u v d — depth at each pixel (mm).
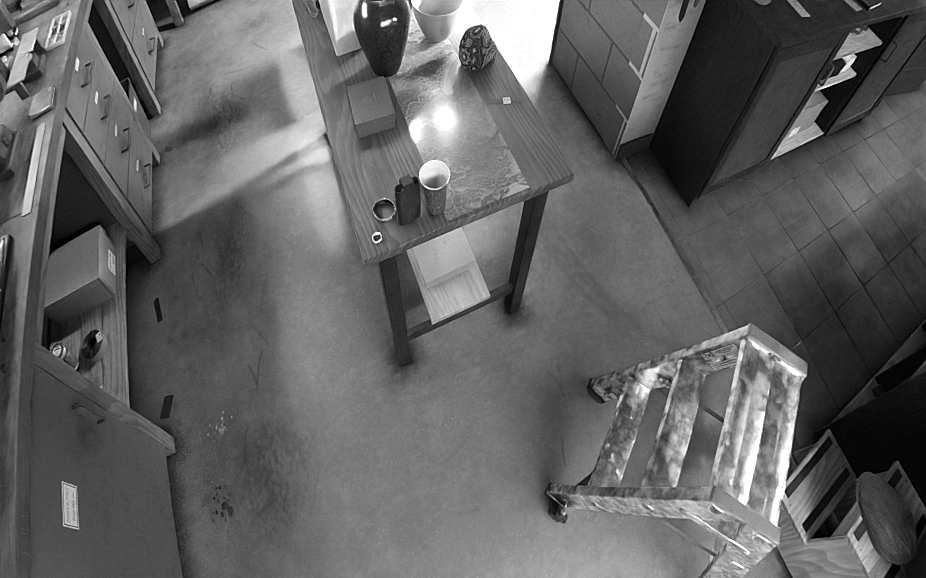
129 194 1787
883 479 1201
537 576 1503
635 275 2026
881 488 1149
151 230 1959
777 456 940
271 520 1556
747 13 1513
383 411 1747
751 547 926
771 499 898
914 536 1050
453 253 1771
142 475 1330
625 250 2082
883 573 1070
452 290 1749
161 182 2217
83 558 916
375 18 1227
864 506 1136
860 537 1120
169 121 2414
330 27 1411
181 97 2501
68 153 1467
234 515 1555
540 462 1675
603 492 1271
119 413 1308
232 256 2027
